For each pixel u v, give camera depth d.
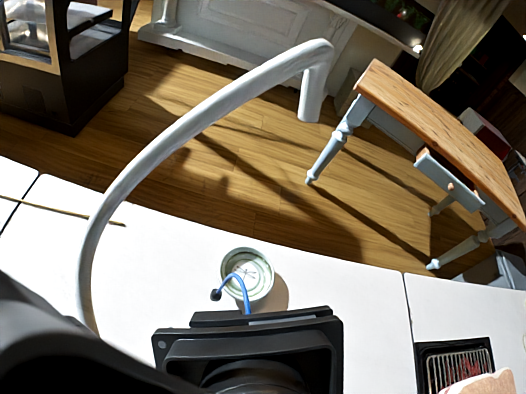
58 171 1.091
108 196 0.078
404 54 4.093
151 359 0.286
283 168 1.715
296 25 2.013
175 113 1.664
